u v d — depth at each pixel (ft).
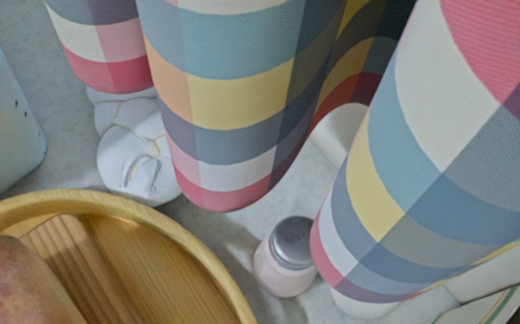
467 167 0.454
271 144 0.904
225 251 1.713
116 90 1.226
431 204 0.551
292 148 1.051
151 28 0.623
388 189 0.612
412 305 1.667
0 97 1.342
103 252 1.668
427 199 0.549
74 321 1.276
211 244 1.720
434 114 0.450
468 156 0.441
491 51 0.341
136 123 1.645
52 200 1.597
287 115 0.841
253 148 0.876
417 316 1.656
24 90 1.882
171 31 0.590
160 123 1.656
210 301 1.629
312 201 1.775
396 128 0.535
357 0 0.816
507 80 0.343
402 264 0.757
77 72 1.218
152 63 0.725
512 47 0.321
